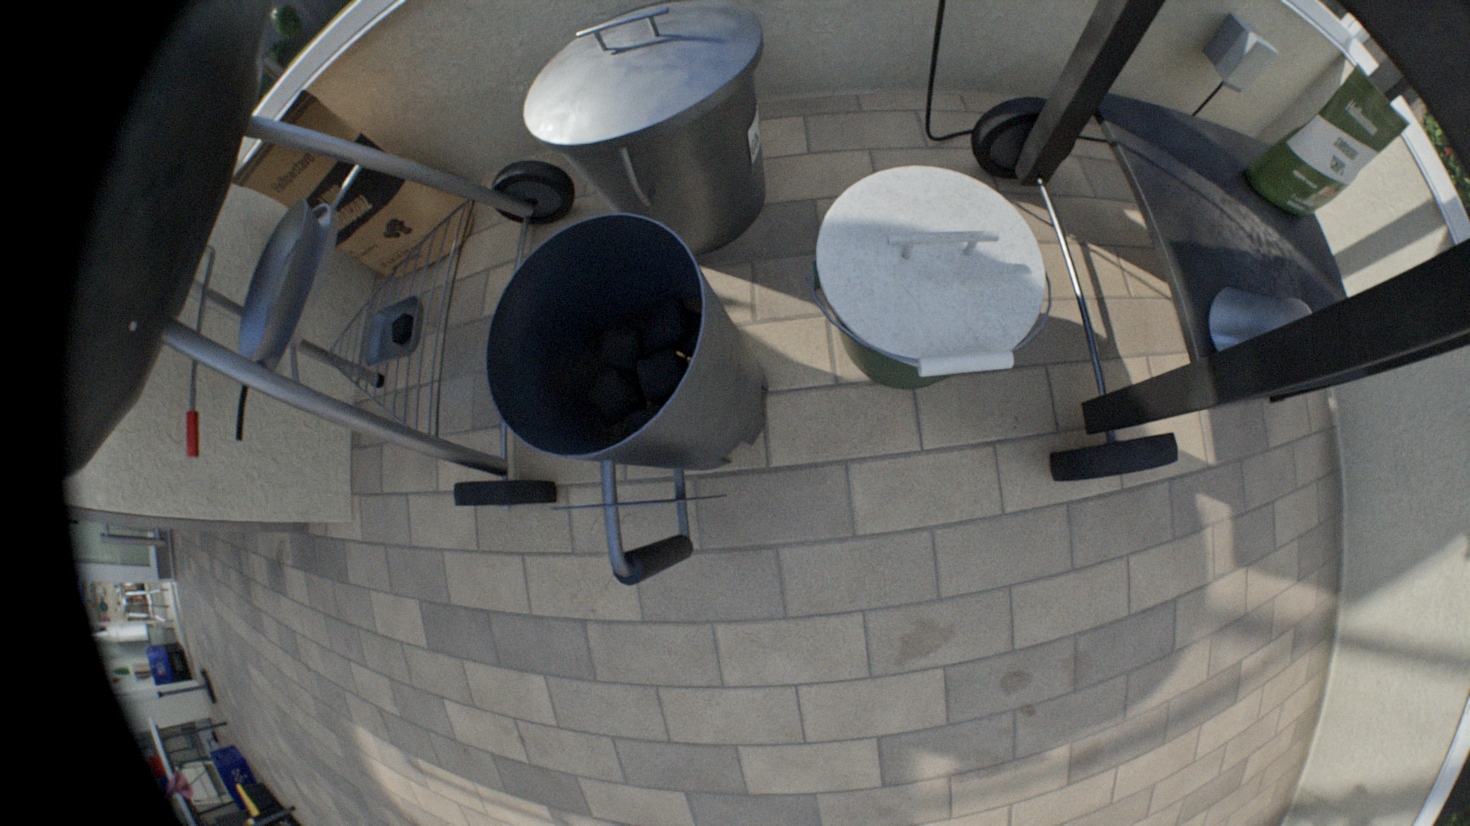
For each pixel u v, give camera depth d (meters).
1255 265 0.357
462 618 0.511
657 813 0.462
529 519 0.542
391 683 0.474
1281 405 0.572
